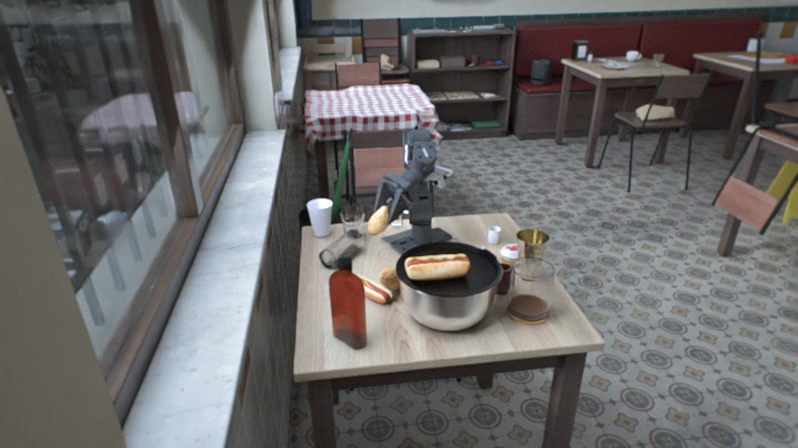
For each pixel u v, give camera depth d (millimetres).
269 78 1991
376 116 2905
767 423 1935
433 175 1496
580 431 1904
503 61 4868
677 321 2470
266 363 1357
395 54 4764
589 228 3319
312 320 1282
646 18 4945
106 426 455
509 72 4729
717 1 5019
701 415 1968
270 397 1384
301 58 4649
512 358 1185
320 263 1522
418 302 1174
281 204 2013
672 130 5098
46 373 371
